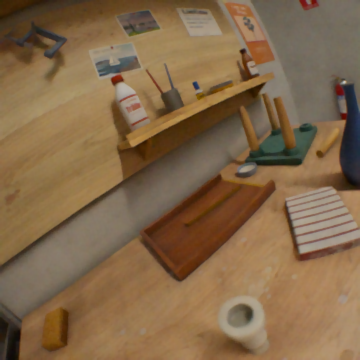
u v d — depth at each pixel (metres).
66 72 0.405
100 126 0.473
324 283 0.197
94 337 0.262
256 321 0.117
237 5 0.782
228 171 0.701
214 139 0.720
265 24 1.689
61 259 0.444
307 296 0.197
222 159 0.749
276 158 0.561
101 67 0.454
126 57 0.489
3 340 0.235
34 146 0.383
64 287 0.444
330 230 0.252
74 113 0.432
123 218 0.544
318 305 0.175
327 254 0.232
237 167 0.696
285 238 0.314
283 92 1.032
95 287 0.409
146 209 0.584
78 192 0.453
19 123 0.355
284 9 1.389
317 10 1.125
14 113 0.343
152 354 0.208
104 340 0.252
